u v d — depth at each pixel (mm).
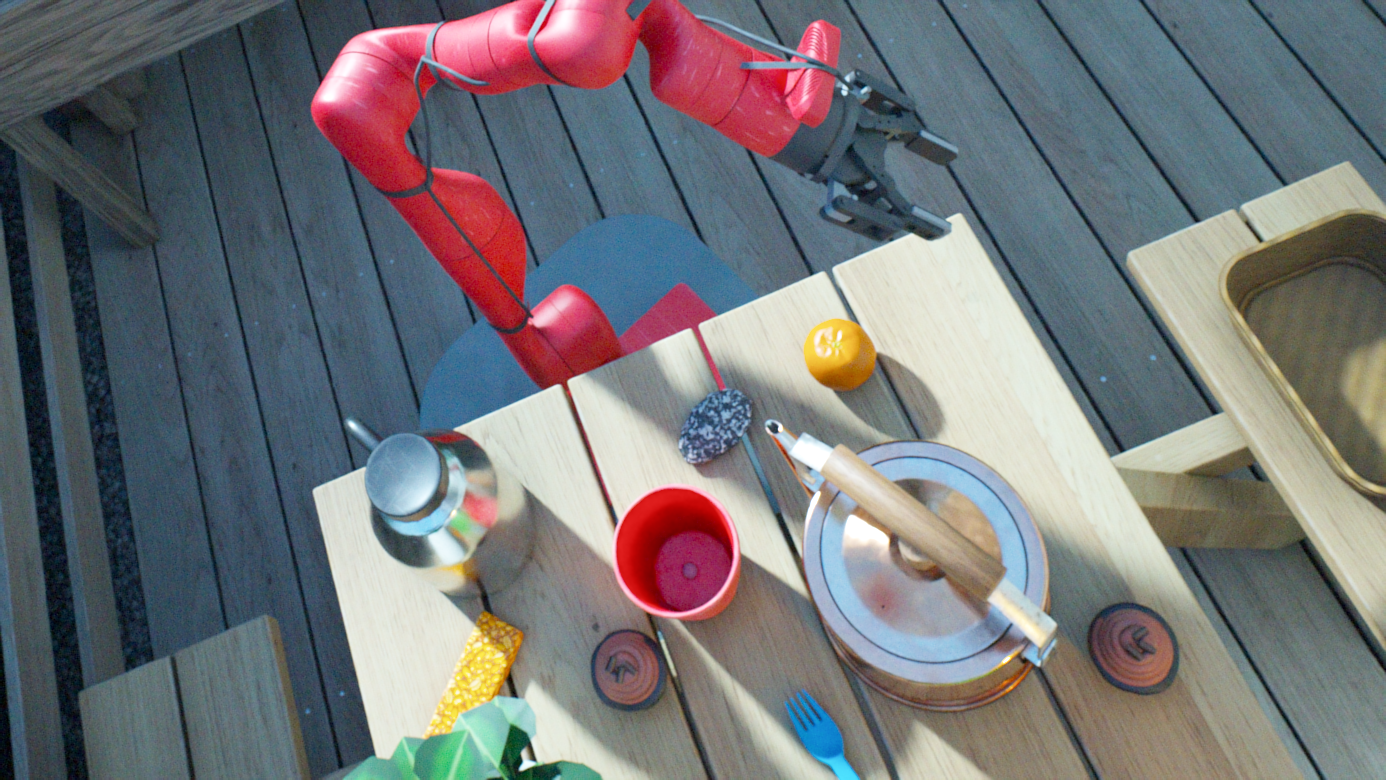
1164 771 1088
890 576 1093
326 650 2087
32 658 1853
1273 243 1460
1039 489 1217
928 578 1081
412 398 2249
